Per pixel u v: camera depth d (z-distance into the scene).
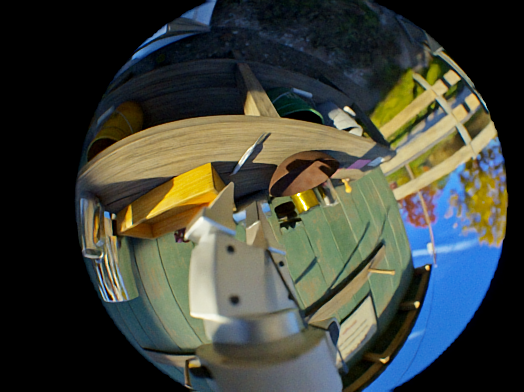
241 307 0.051
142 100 0.155
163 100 0.234
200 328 0.226
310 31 0.334
